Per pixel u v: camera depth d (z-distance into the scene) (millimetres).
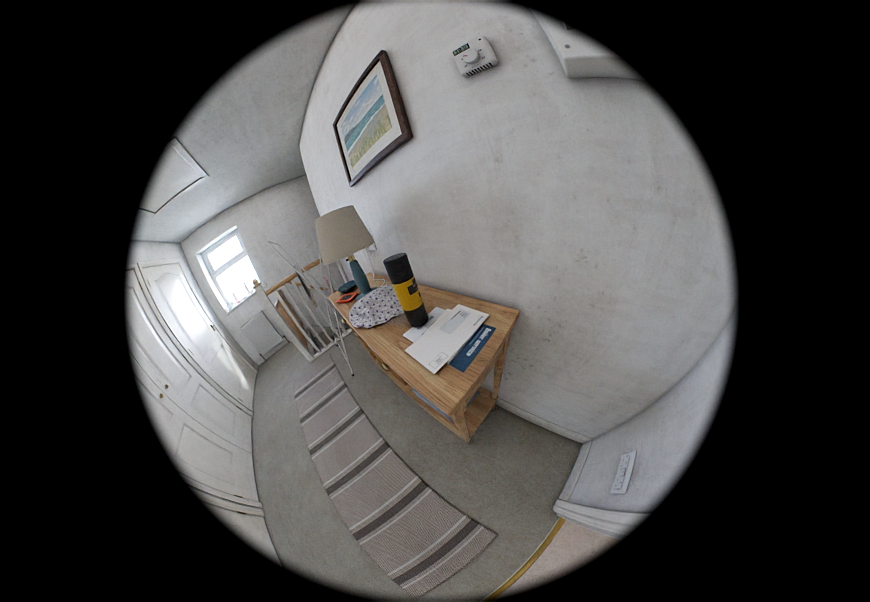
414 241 600
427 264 624
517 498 360
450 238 478
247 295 1524
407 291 404
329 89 308
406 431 834
